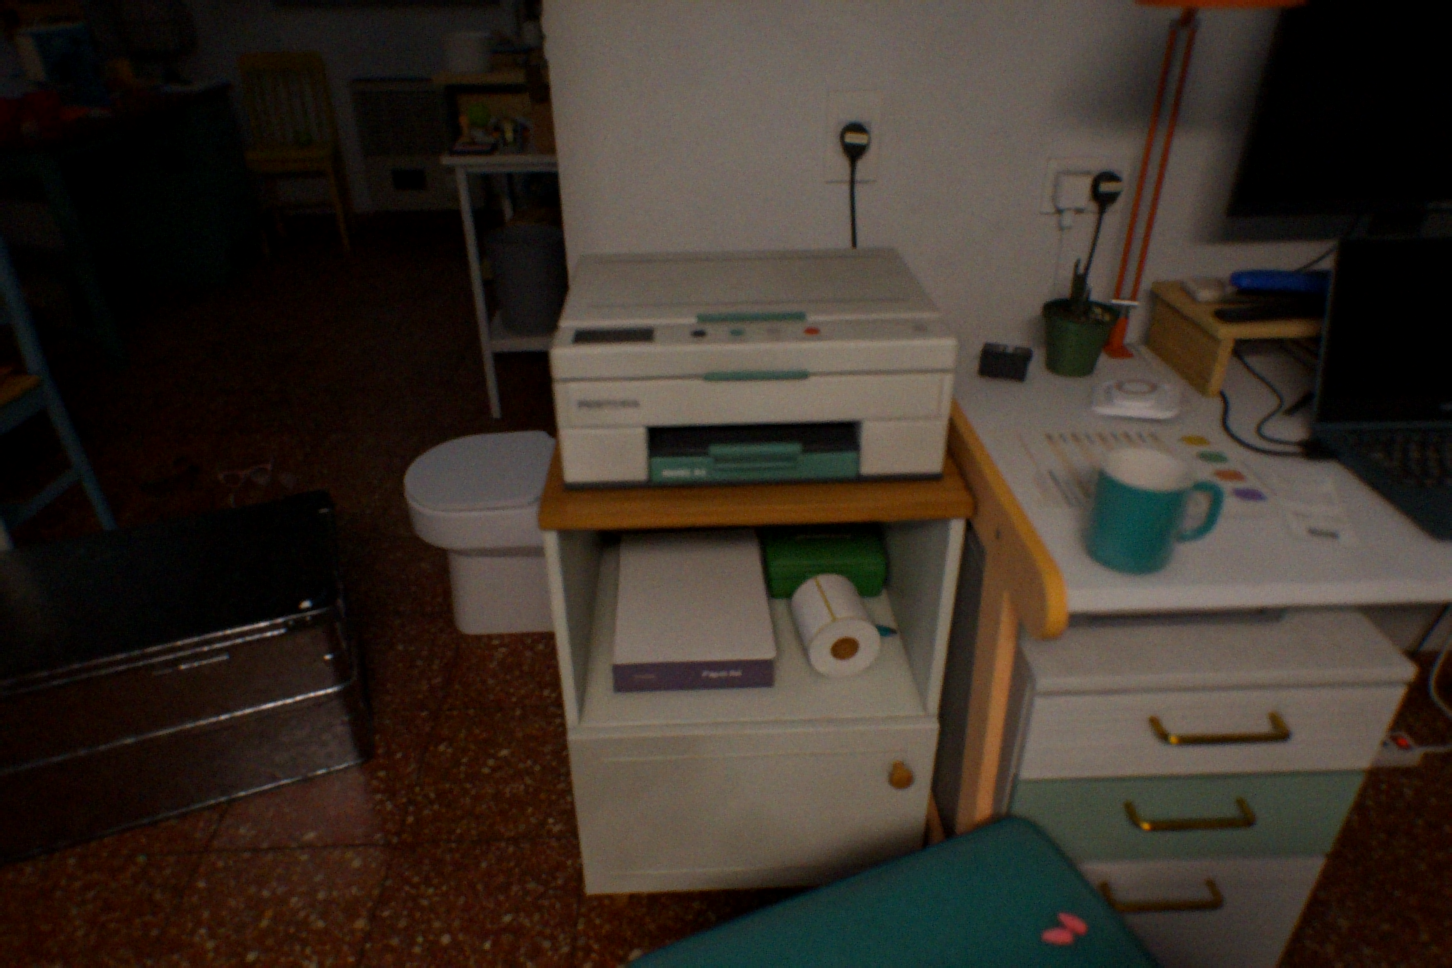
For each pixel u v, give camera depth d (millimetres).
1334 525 948
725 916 1398
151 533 1687
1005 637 962
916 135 1269
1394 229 1250
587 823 1251
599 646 1322
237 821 1562
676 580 1355
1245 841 1098
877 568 1379
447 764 1664
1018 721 1022
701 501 1023
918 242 1343
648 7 1180
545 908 1414
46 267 3707
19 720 1396
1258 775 1050
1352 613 1050
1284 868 1125
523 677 1859
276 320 3662
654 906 1414
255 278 4130
